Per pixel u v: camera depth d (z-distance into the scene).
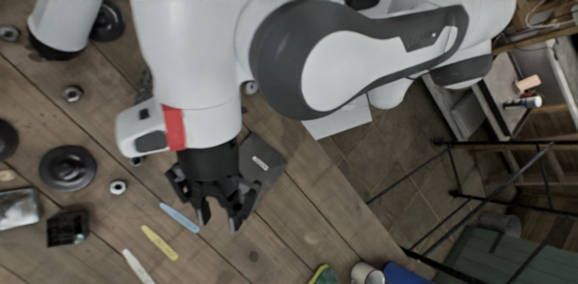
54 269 0.617
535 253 1.497
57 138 0.619
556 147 1.760
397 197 2.137
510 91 1.967
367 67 0.229
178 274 0.727
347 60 0.208
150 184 0.698
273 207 0.842
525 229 2.514
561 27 1.329
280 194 0.851
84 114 0.640
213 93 0.268
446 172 2.379
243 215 0.382
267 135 0.832
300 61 0.196
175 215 0.722
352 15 0.208
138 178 0.687
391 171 2.110
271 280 0.839
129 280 0.679
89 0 0.496
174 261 0.723
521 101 1.813
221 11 0.238
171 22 0.221
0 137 0.571
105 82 0.657
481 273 2.078
